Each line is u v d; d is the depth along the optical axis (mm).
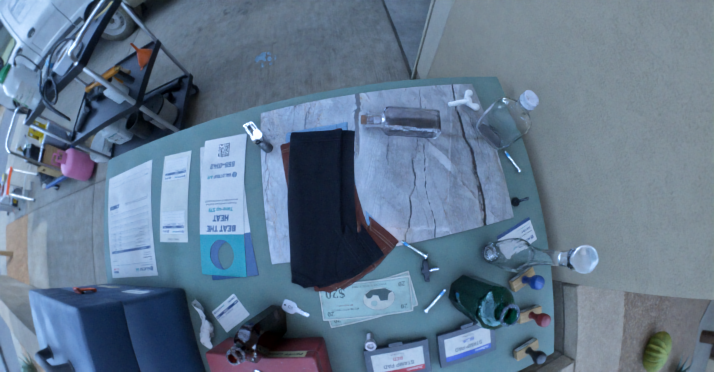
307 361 276
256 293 374
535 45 362
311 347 312
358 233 386
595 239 297
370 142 431
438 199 408
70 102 1412
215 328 355
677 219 132
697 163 98
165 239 391
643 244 191
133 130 948
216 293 372
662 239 156
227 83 1302
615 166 244
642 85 163
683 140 116
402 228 398
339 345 355
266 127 440
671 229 141
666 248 147
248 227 399
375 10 1429
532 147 465
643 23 123
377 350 340
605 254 271
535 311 341
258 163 427
